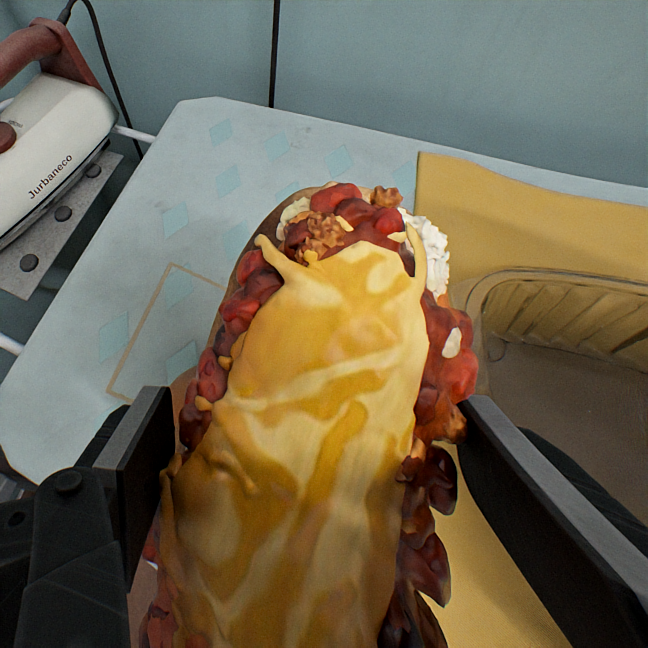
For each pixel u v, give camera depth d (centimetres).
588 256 33.7
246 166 43.2
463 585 24.8
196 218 40.3
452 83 42.0
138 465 9.5
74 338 35.0
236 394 9.9
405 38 40.7
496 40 37.1
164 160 45.0
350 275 9.6
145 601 90.3
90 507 7.6
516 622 24.5
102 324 35.4
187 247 38.6
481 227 36.2
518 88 39.4
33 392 32.9
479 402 10.1
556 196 36.9
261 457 9.1
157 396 11.5
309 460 8.8
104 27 56.5
